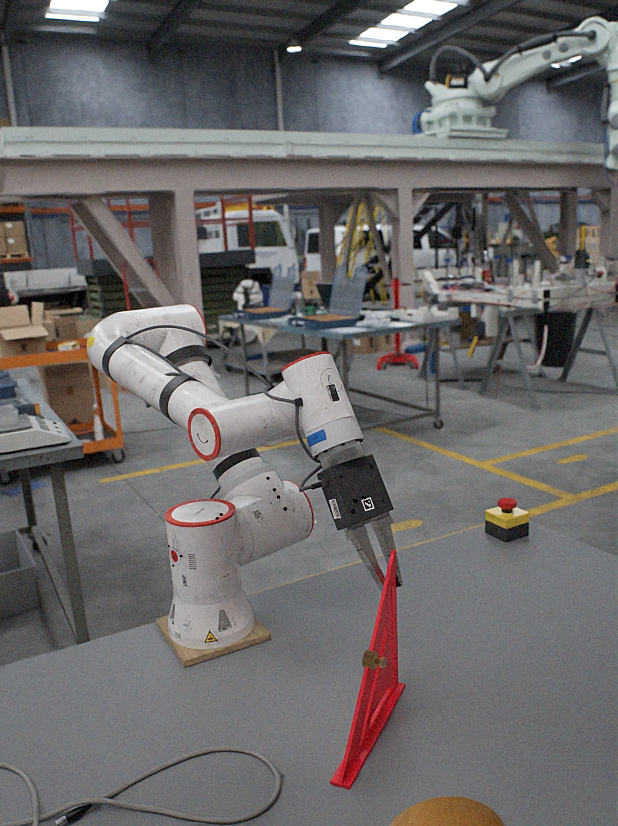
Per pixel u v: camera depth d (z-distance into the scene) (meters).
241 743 0.924
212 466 1.268
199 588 1.118
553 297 5.663
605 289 5.889
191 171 7.647
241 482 1.219
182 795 0.837
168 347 1.309
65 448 2.111
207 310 10.158
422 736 0.918
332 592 1.319
